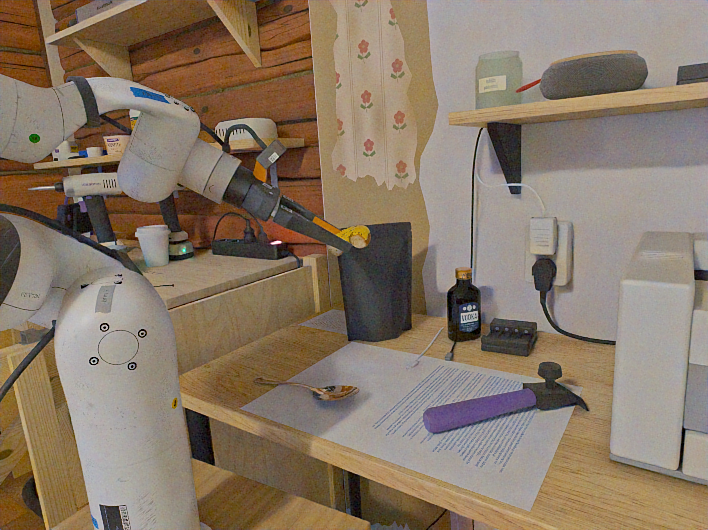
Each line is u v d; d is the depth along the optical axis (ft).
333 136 3.752
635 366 1.615
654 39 2.476
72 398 1.323
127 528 1.409
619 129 2.647
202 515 1.870
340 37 3.532
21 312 1.225
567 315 3.013
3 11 5.676
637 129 2.599
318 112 3.787
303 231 2.358
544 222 2.732
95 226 4.074
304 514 1.841
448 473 1.743
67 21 5.812
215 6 3.781
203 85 4.683
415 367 2.648
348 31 3.484
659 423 1.609
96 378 1.288
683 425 1.582
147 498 1.414
